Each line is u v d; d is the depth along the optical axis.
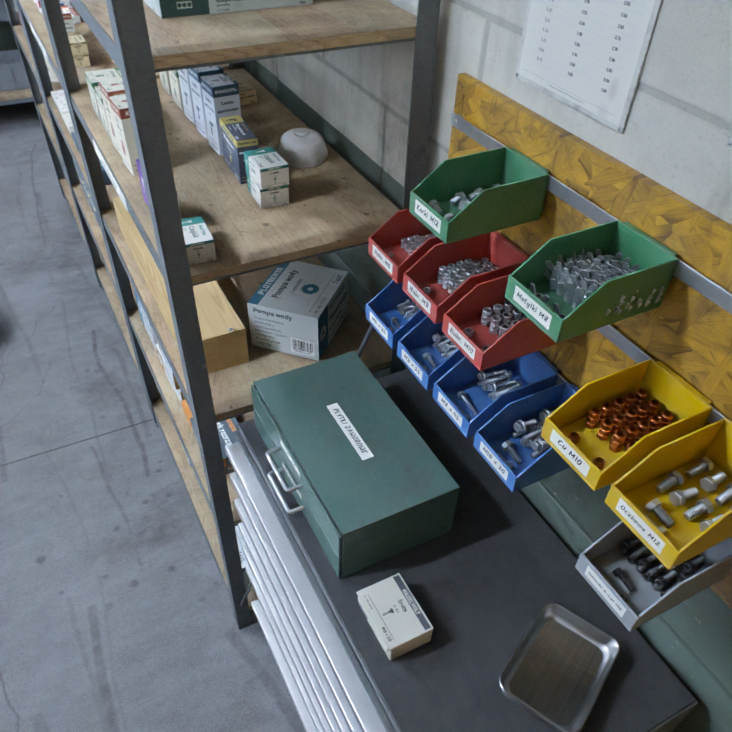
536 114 0.999
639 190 0.858
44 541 2.281
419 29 1.107
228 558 1.807
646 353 0.932
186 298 1.227
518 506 1.306
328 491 1.152
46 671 1.962
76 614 2.094
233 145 1.435
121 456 2.566
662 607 0.856
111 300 3.123
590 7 0.855
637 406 0.902
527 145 1.020
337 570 1.166
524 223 1.082
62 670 1.966
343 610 1.134
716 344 0.824
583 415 0.918
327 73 1.587
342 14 1.142
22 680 1.941
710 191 0.788
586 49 0.881
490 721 1.011
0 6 4.177
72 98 1.800
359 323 1.711
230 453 1.408
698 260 0.811
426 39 1.124
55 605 2.113
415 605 1.099
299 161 1.530
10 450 2.569
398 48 1.285
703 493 0.832
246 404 1.485
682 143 0.802
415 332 1.219
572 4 0.879
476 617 1.133
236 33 1.045
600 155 0.901
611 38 0.841
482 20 1.050
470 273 1.130
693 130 0.784
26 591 2.145
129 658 1.998
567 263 0.867
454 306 1.033
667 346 0.894
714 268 0.795
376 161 1.501
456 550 1.228
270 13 1.132
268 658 2.013
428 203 1.025
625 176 0.872
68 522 2.340
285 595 1.379
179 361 1.581
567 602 1.159
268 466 1.358
